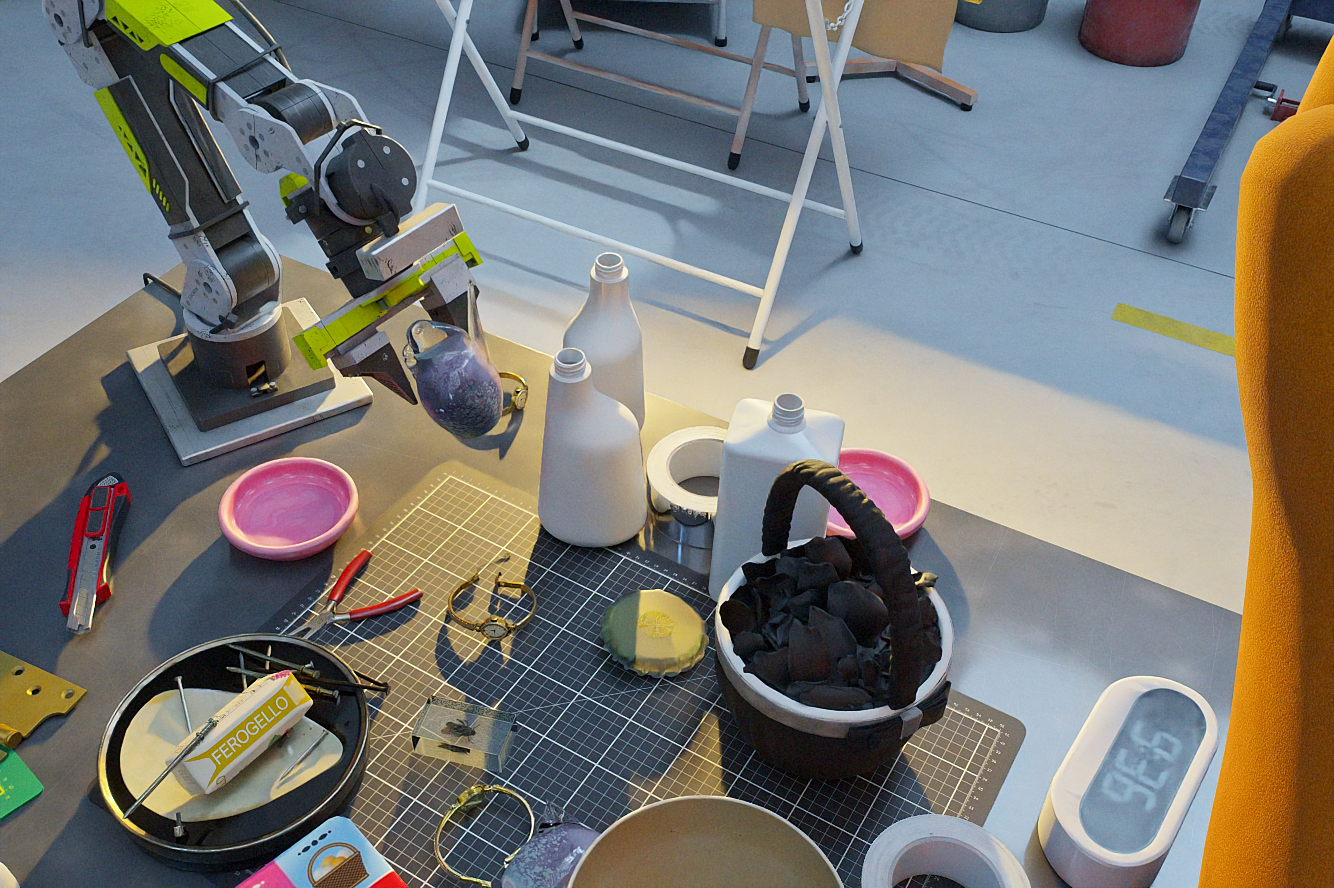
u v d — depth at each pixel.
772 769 1.029
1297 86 3.668
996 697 1.091
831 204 3.127
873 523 0.882
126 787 0.964
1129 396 2.616
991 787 1.022
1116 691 1.038
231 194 1.233
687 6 3.951
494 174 3.186
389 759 1.025
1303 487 0.527
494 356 1.413
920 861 0.949
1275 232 0.508
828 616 0.946
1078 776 0.977
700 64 3.663
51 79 3.485
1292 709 0.562
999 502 2.376
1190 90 3.630
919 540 1.225
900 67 3.606
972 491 2.396
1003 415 2.560
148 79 1.180
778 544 1.025
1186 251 3.018
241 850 0.928
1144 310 2.838
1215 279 2.936
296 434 1.310
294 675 1.033
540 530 1.216
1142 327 2.791
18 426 1.307
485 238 2.974
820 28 2.238
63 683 1.066
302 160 1.037
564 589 1.163
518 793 1.006
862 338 2.734
